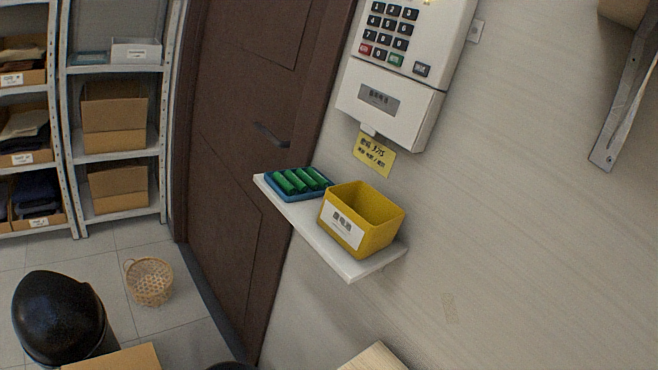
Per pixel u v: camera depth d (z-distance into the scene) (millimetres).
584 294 219
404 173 394
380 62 359
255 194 873
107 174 1317
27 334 382
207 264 1388
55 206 1182
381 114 369
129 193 1485
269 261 688
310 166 512
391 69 349
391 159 406
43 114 1121
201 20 1066
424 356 391
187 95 1223
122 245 1439
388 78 353
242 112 881
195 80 1200
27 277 456
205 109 1139
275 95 731
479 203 316
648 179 163
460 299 343
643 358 149
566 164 233
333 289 539
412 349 408
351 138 460
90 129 1160
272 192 429
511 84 268
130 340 1003
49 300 445
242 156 911
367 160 439
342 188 396
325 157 512
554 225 248
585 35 193
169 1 1365
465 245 334
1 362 566
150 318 1140
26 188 1066
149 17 1383
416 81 330
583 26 192
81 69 977
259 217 864
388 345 447
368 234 328
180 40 1168
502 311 297
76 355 465
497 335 301
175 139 1301
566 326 232
